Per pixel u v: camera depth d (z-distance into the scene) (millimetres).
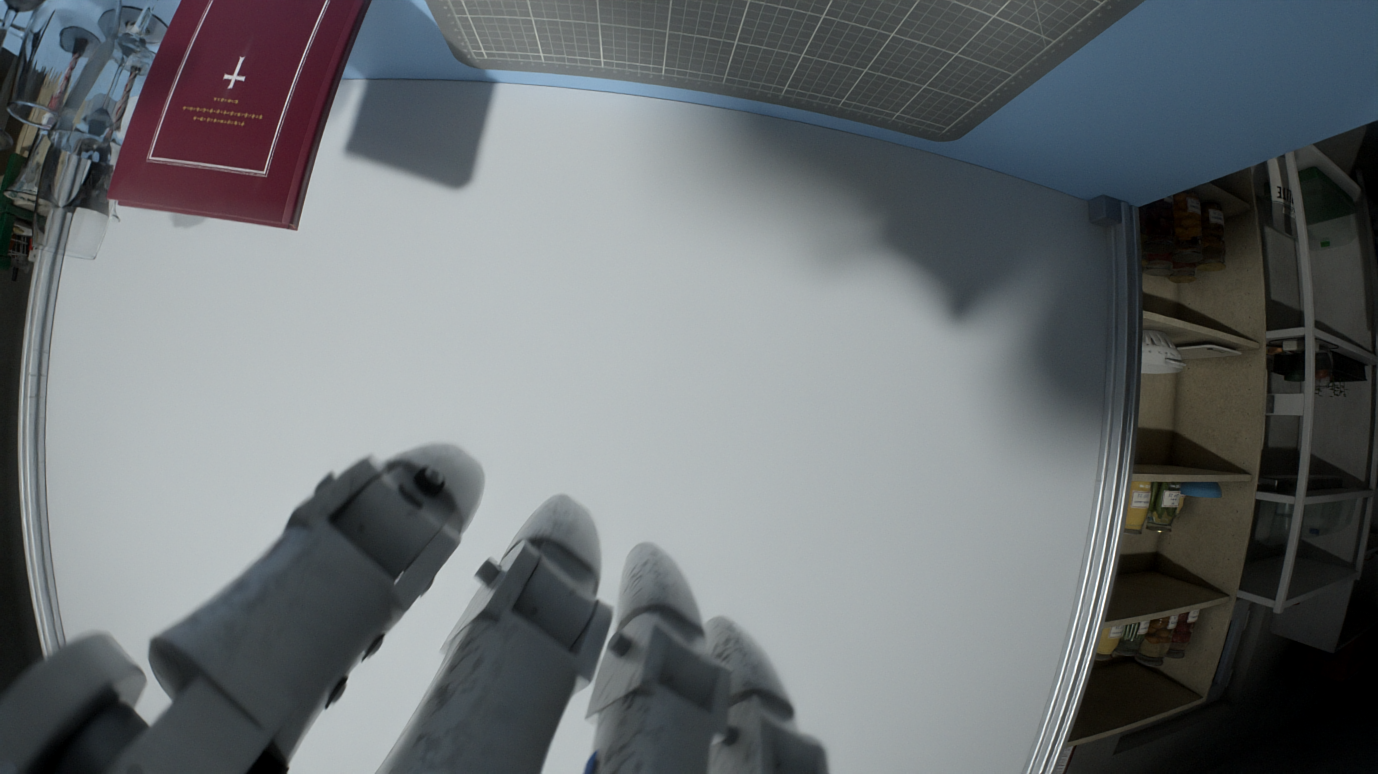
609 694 60
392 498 51
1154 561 1214
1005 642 473
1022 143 433
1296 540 855
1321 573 983
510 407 435
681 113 466
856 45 345
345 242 426
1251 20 189
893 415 471
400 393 425
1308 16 158
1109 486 472
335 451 415
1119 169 427
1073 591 486
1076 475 492
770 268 466
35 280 344
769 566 451
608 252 452
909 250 482
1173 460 1223
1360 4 121
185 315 401
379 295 427
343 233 426
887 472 468
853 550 460
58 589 347
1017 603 477
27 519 326
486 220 442
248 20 245
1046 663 478
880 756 452
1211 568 1003
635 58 397
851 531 461
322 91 274
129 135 213
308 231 422
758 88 425
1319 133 245
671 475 447
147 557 377
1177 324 929
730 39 360
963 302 486
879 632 459
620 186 456
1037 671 476
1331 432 1186
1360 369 1010
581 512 89
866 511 464
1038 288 498
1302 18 162
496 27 359
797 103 440
